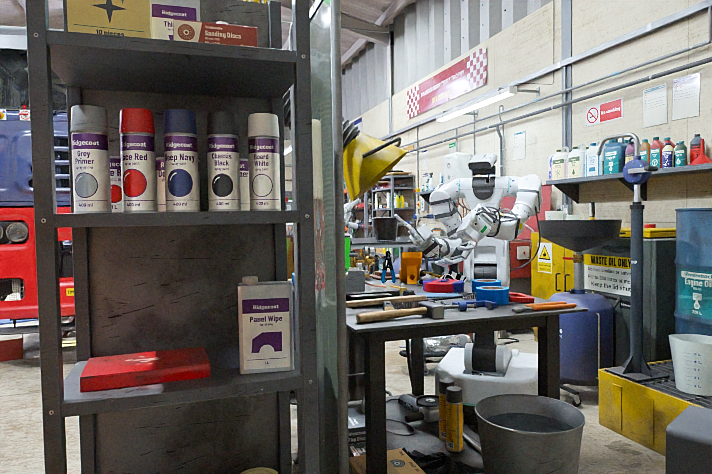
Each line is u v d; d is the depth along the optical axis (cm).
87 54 96.8
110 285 125.2
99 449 125.5
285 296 110.4
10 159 409.9
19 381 384.2
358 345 282.2
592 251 354.6
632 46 416.2
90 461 123.0
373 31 873.9
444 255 263.1
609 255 340.5
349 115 1146.2
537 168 532.0
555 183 463.6
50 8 1055.4
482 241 262.5
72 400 95.0
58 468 93.1
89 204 96.8
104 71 108.0
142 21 98.6
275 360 110.4
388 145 195.2
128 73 109.8
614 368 286.7
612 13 434.5
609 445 260.8
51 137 92.1
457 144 679.0
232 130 104.6
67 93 119.2
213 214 100.3
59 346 93.2
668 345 312.3
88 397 96.4
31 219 409.6
